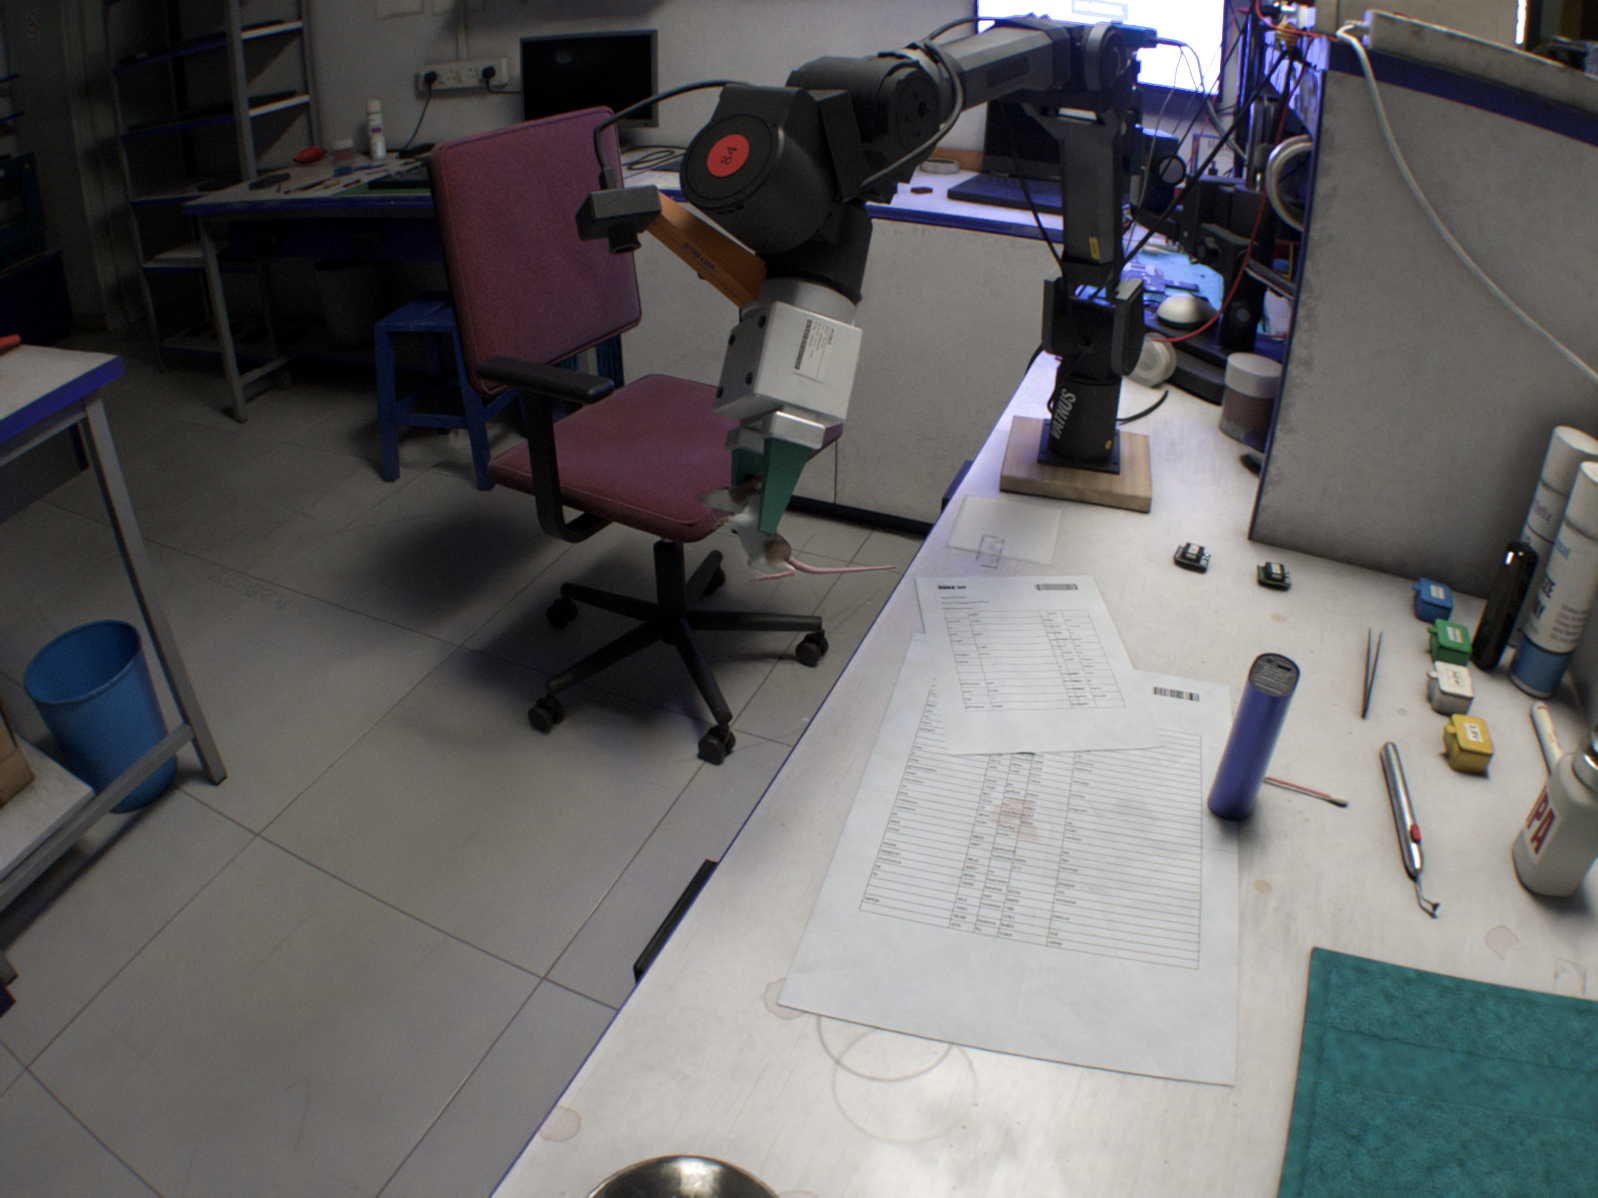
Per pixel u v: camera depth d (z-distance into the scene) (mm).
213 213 2668
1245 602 791
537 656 2025
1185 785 619
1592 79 540
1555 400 672
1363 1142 389
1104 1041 467
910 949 525
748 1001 500
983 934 531
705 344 2311
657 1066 467
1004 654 738
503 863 1569
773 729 1838
